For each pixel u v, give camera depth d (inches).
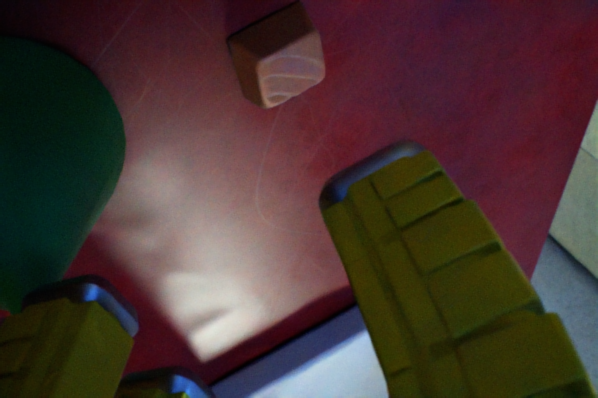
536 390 3.03
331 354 15.14
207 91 9.53
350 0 9.83
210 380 14.72
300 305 14.66
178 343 13.17
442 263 3.78
